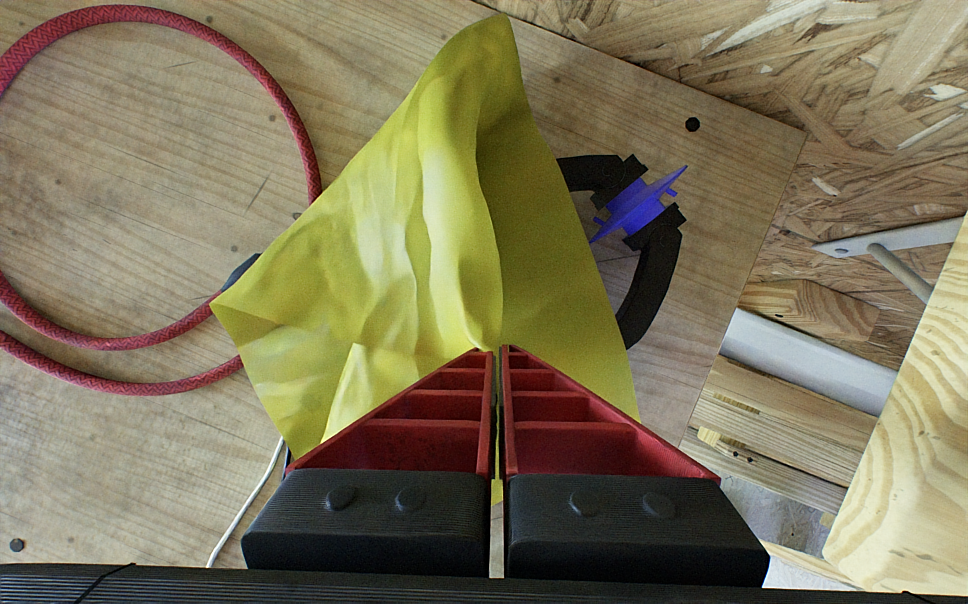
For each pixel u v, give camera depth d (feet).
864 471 0.411
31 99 0.629
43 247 0.634
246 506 0.632
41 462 0.643
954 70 0.444
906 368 0.410
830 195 0.756
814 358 1.354
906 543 0.364
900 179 0.643
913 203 0.687
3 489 0.644
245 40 0.623
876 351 1.705
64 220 0.633
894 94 0.501
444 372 0.341
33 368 0.639
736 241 0.619
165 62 0.625
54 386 0.639
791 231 0.955
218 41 0.601
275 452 0.630
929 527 0.363
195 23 0.600
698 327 0.623
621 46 0.596
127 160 0.629
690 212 0.619
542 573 0.165
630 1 0.517
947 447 0.361
